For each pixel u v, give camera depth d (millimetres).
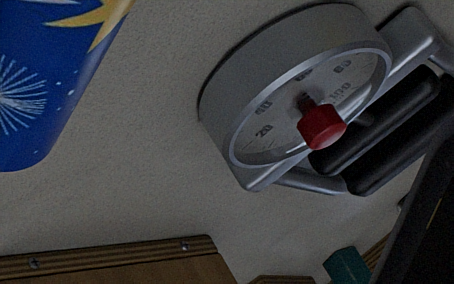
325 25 335
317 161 443
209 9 314
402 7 379
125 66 320
